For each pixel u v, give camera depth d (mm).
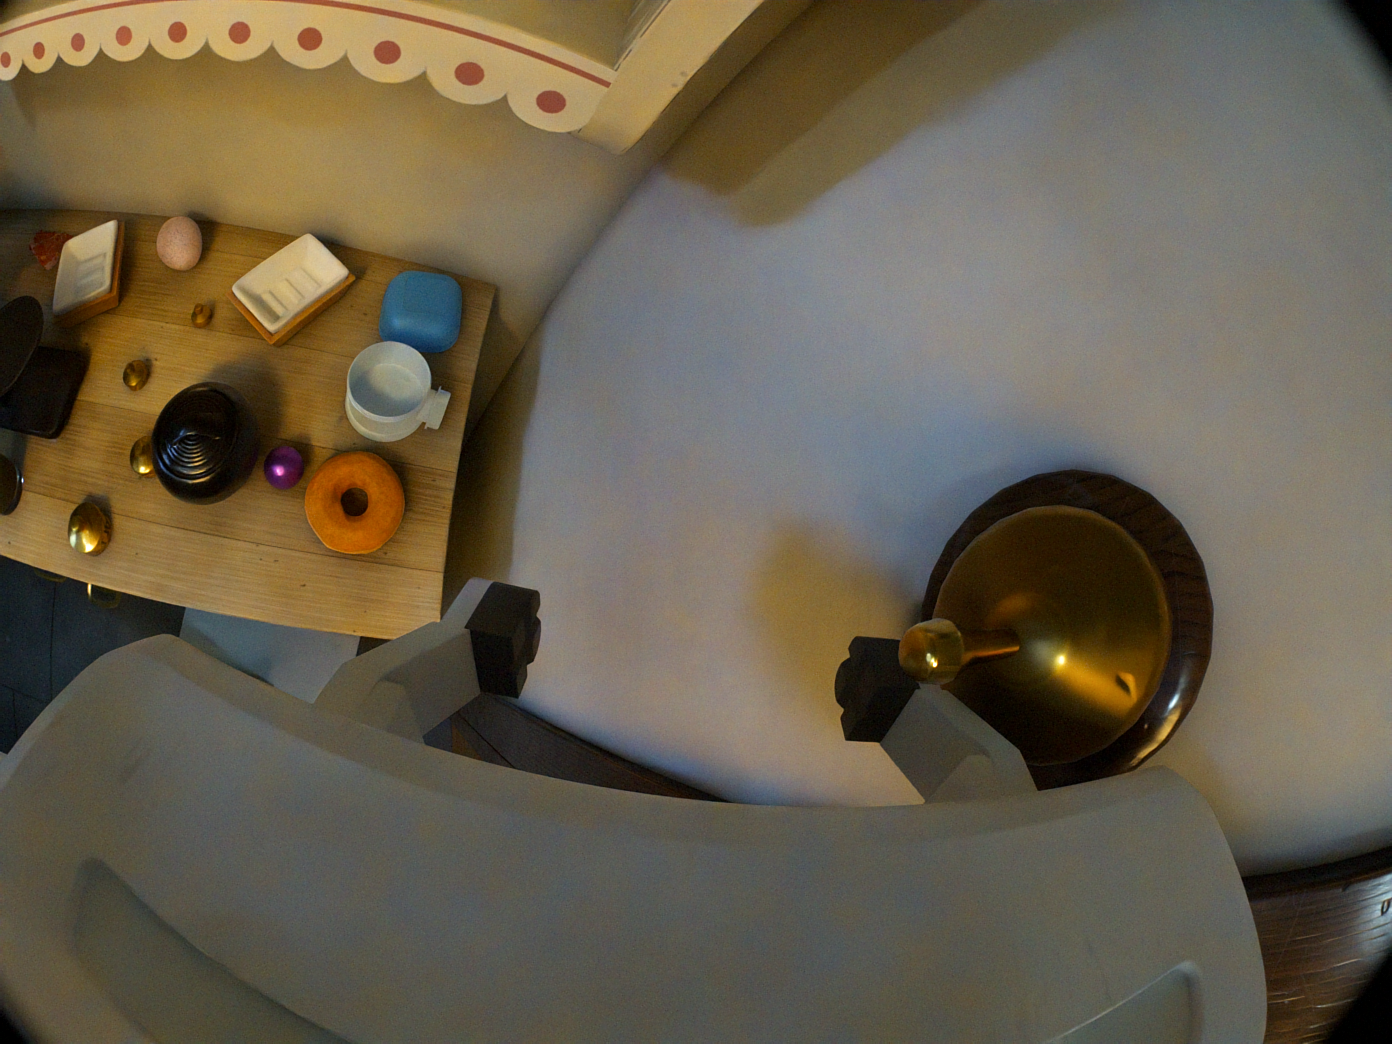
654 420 304
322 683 969
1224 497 65
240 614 336
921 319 152
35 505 193
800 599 182
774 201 234
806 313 203
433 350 501
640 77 115
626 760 262
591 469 378
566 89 118
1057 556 79
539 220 467
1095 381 98
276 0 54
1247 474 60
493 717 490
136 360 282
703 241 292
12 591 418
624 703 278
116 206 246
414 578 447
